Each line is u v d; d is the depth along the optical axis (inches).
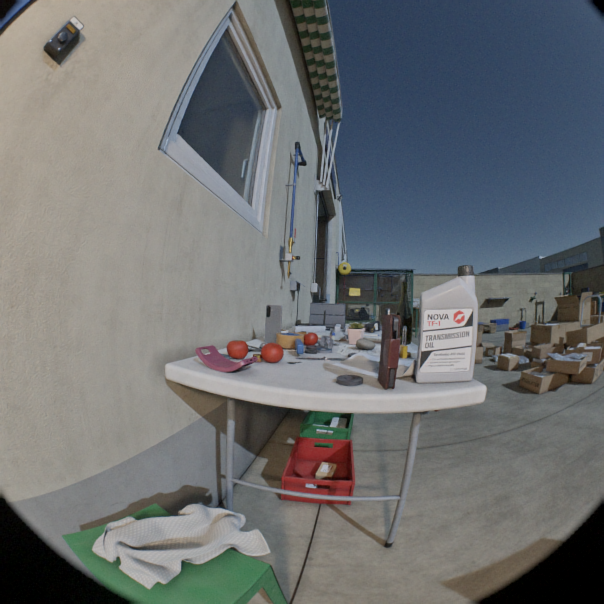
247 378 20.14
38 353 8.27
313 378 21.64
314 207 119.65
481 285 279.30
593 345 49.46
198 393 27.20
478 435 43.02
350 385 19.30
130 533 4.76
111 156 14.84
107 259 15.61
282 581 9.69
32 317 8.33
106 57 10.65
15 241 7.22
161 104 19.35
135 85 15.16
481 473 27.20
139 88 15.77
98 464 9.82
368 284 308.71
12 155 5.87
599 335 48.99
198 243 29.14
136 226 18.84
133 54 13.35
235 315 39.36
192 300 27.83
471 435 44.22
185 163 26.90
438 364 18.39
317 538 19.12
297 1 54.49
